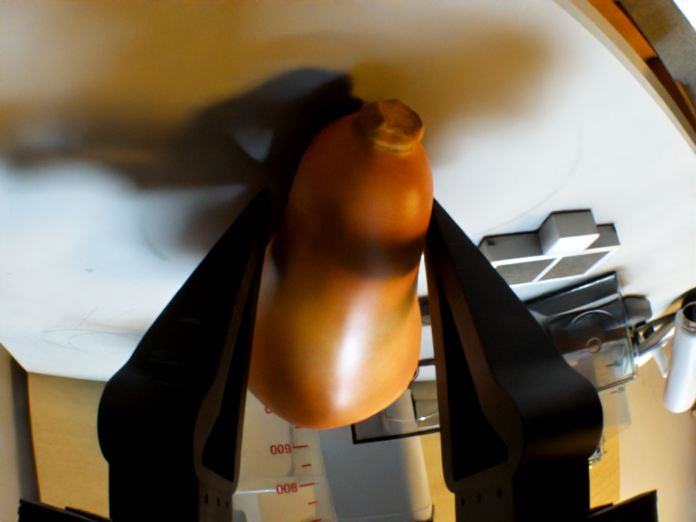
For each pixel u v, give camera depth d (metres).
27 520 0.060
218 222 0.149
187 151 0.111
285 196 0.140
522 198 0.161
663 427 1.170
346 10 0.077
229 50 0.082
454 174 0.140
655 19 0.906
